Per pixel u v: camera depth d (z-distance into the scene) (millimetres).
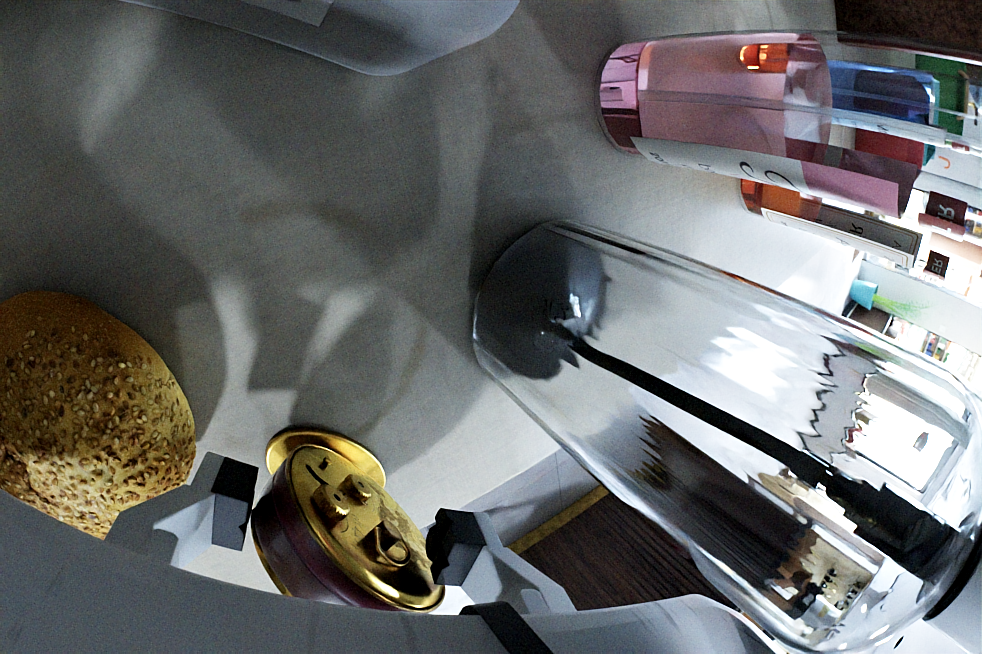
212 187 89
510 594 95
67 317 64
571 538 1735
